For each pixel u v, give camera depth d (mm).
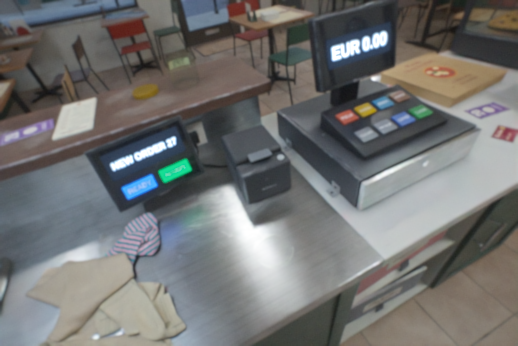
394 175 657
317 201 738
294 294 561
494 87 1058
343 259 605
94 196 844
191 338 522
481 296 1341
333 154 712
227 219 728
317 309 695
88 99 879
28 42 3340
